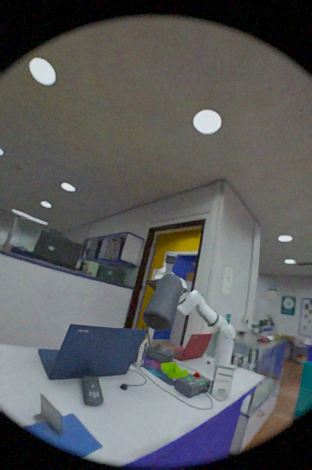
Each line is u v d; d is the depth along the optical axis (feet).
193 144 5.234
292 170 5.037
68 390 1.739
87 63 3.385
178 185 7.518
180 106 4.120
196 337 3.808
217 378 2.396
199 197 7.083
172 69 3.277
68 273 6.118
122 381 2.285
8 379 1.537
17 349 2.237
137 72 3.475
